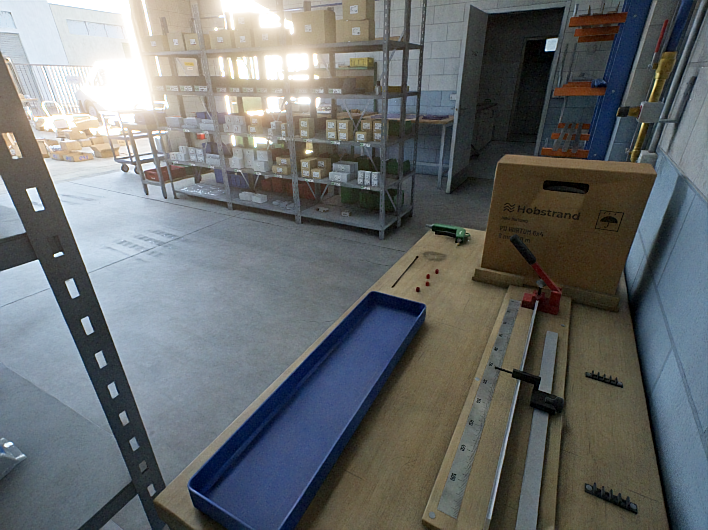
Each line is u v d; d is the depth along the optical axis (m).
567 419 0.605
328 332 0.815
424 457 0.547
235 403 1.809
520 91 9.431
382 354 0.743
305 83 3.560
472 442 0.553
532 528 0.442
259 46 3.458
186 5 6.829
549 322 0.820
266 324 2.384
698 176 0.692
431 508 0.472
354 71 5.881
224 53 3.960
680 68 0.983
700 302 0.552
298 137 3.649
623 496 0.498
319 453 0.550
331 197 4.483
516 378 0.622
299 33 3.221
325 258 3.245
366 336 0.795
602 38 3.728
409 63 5.442
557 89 2.621
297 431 0.584
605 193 0.805
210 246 3.509
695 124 0.790
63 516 0.505
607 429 0.589
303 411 0.619
